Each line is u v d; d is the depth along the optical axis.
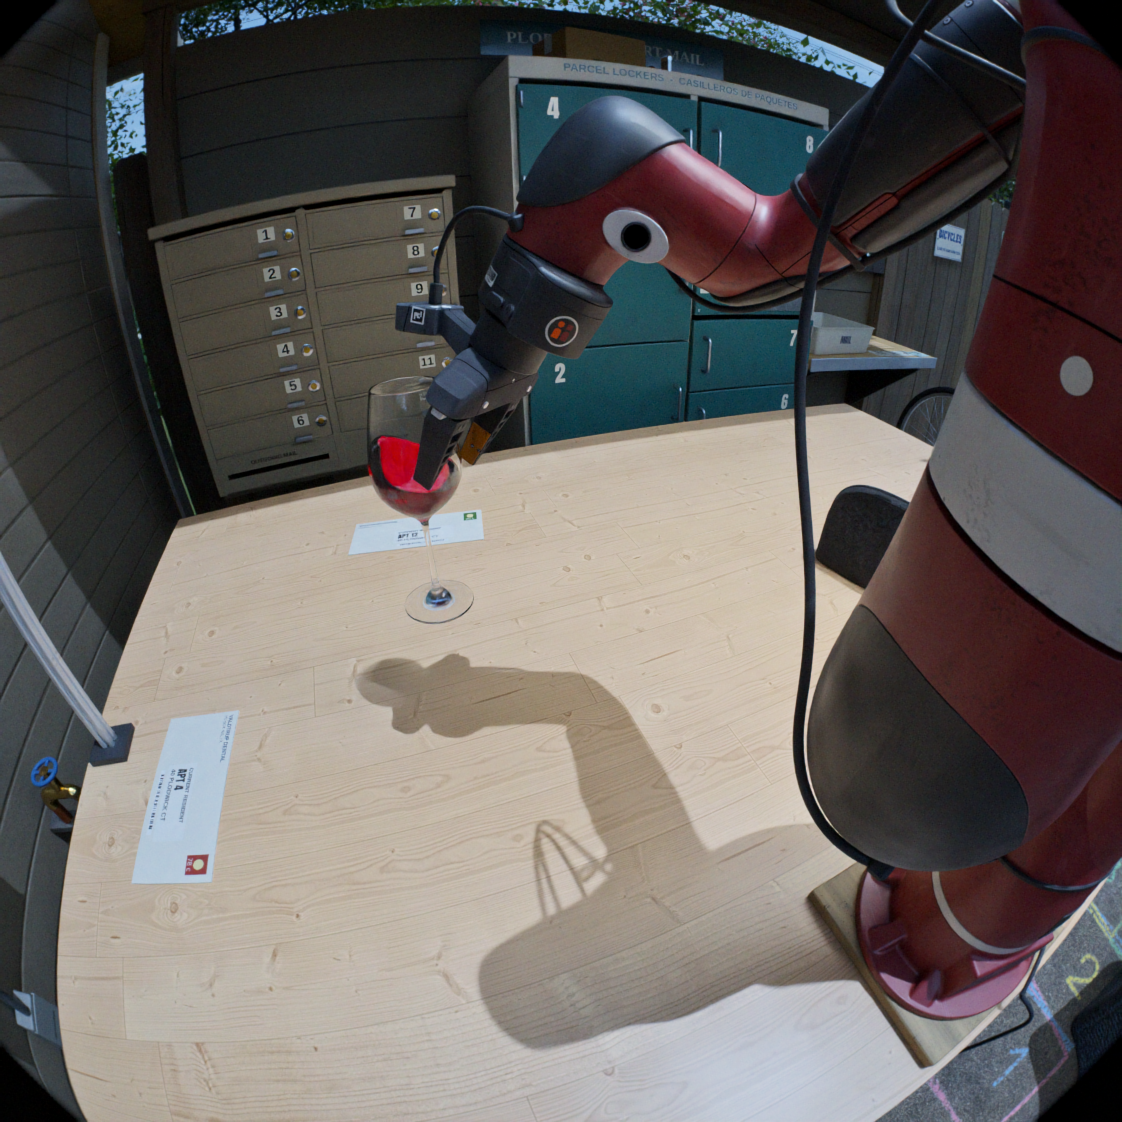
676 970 0.373
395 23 1.113
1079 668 0.089
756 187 1.264
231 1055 0.282
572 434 1.507
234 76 1.041
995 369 0.099
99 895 0.380
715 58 1.427
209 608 0.790
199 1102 0.232
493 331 0.378
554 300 0.326
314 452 1.342
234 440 1.243
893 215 0.242
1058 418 0.081
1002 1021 0.679
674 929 0.405
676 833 0.487
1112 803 0.192
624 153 0.280
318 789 0.529
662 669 0.676
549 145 0.300
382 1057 0.307
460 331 0.405
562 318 0.335
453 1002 0.353
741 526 0.957
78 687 0.491
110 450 1.234
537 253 0.330
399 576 0.856
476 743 0.588
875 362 1.843
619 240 0.317
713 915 0.413
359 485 1.137
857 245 0.272
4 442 0.741
